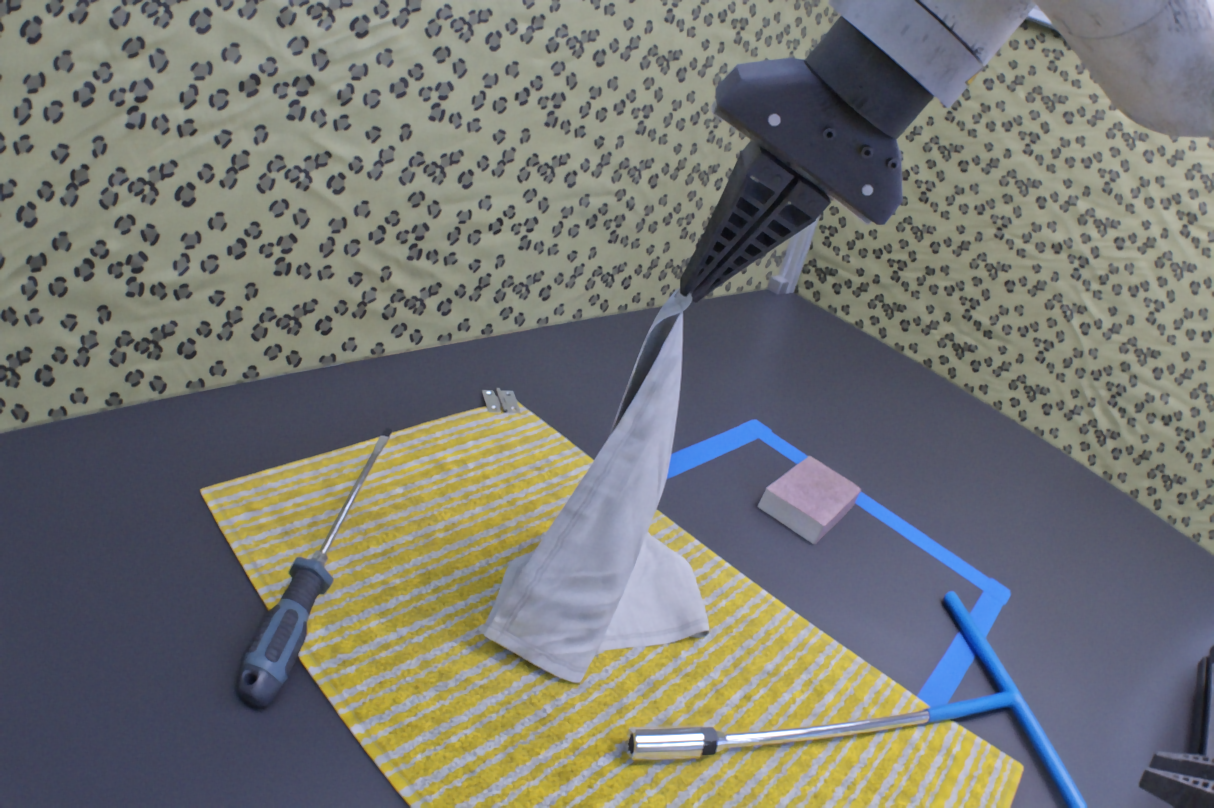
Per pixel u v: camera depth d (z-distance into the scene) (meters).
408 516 0.537
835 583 0.585
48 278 0.445
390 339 0.751
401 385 0.711
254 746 0.324
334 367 0.708
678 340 0.397
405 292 0.735
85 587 0.370
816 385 0.955
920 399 1.005
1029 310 0.982
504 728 0.386
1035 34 0.872
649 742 0.376
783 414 0.854
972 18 0.236
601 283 0.954
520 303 0.866
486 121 0.698
